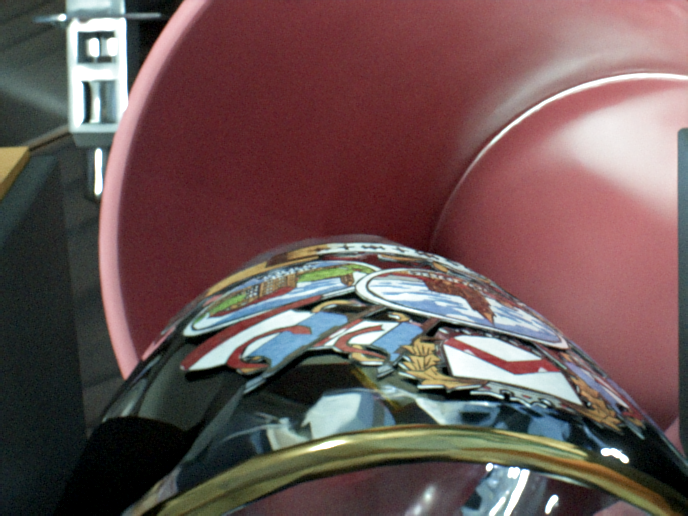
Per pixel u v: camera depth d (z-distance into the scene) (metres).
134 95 0.206
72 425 0.116
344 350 0.102
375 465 0.090
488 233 0.287
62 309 0.115
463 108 0.276
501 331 0.110
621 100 0.285
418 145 0.273
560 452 0.091
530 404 0.096
